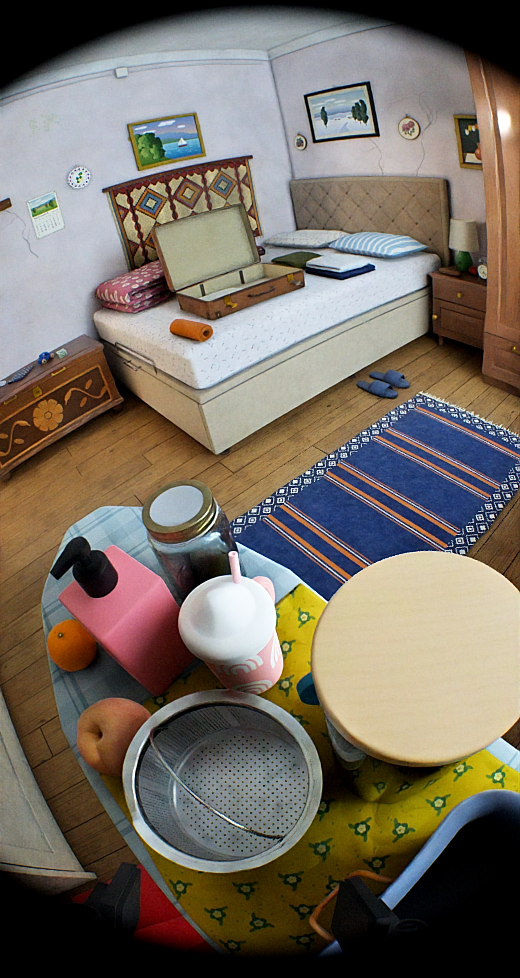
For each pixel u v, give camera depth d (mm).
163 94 2058
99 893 80
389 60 1677
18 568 1767
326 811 280
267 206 3128
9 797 754
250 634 309
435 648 158
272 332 1912
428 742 129
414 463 1836
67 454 2428
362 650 165
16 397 2132
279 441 2134
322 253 2746
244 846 262
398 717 140
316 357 2157
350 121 2299
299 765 317
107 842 847
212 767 325
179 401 2050
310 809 222
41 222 2126
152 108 2090
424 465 1816
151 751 287
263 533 1691
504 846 177
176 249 2088
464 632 160
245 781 312
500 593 169
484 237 2205
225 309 1924
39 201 2034
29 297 2348
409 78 1707
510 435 1863
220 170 2701
